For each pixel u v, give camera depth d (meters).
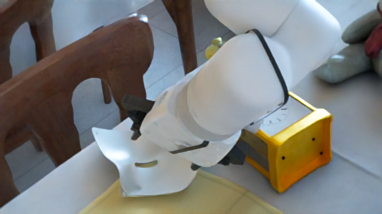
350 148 0.985
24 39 1.546
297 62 0.606
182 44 2.135
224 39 2.527
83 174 1.005
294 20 0.615
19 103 1.133
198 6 2.726
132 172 0.973
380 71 1.069
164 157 1.002
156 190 0.955
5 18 1.326
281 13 0.614
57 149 1.221
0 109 1.101
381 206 0.894
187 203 0.938
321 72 1.080
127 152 1.019
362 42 1.106
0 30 1.332
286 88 0.590
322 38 0.618
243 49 0.589
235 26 0.634
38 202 0.970
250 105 0.585
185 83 0.723
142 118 0.811
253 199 0.930
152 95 2.318
